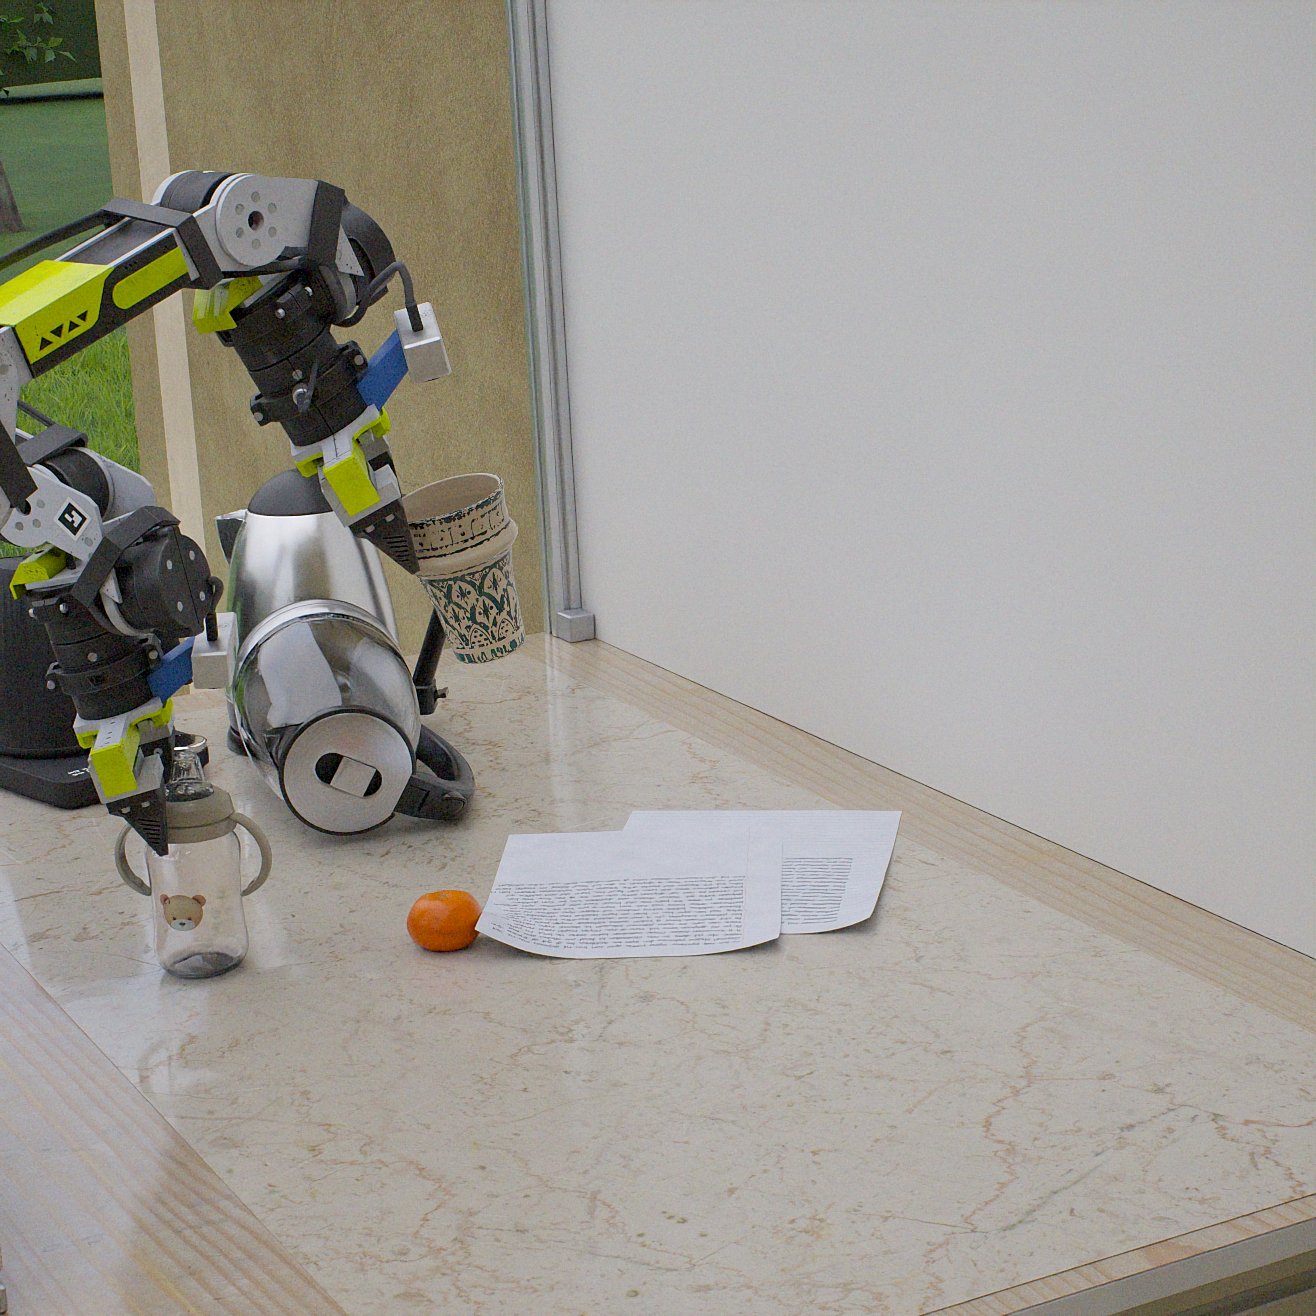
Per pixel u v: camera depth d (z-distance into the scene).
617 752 2.504
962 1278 1.538
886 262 2.293
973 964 1.978
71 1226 1.656
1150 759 2.087
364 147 3.590
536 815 2.345
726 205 2.508
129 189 4.487
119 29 4.401
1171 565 2.027
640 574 2.777
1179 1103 1.740
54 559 1.952
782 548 2.520
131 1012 1.971
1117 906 2.075
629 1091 1.799
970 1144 1.699
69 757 2.481
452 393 3.466
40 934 2.132
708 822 2.304
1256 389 1.913
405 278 1.799
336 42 3.616
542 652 2.848
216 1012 1.963
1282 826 1.964
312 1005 1.967
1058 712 2.182
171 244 1.711
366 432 1.826
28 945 2.110
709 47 2.489
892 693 2.394
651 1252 1.586
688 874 2.182
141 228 1.741
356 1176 1.700
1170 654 2.045
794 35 2.361
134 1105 1.819
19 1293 1.579
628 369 2.728
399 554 1.836
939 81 2.185
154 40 4.259
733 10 2.443
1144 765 2.094
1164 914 2.055
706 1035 1.880
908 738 2.383
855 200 2.319
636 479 2.751
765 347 2.488
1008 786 2.260
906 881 2.147
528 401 3.272
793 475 2.482
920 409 2.284
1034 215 2.104
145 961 2.066
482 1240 1.611
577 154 2.749
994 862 2.180
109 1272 1.598
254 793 2.443
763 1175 1.673
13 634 2.463
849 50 2.290
